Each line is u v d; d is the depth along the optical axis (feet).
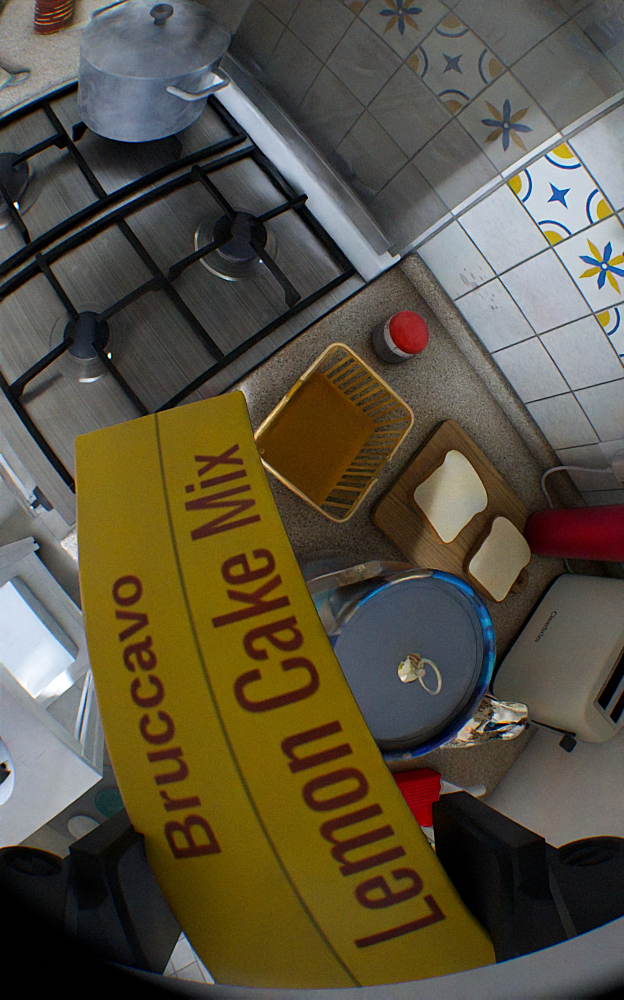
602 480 2.352
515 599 2.349
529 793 1.949
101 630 0.234
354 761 0.203
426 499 2.027
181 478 0.322
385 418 2.103
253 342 1.844
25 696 1.378
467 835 0.182
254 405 1.800
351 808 0.183
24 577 2.907
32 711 1.326
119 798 3.101
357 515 1.957
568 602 2.232
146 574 0.266
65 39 1.406
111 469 0.320
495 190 1.684
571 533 2.135
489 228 1.829
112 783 3.136
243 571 0.277
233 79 1.784
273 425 1.811
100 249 1.571
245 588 0.270
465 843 0.182
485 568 2.142
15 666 2.453
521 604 2.367
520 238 1.766
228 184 1.908
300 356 1.934
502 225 1.778
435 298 2.266
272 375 1.857
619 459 2.096
